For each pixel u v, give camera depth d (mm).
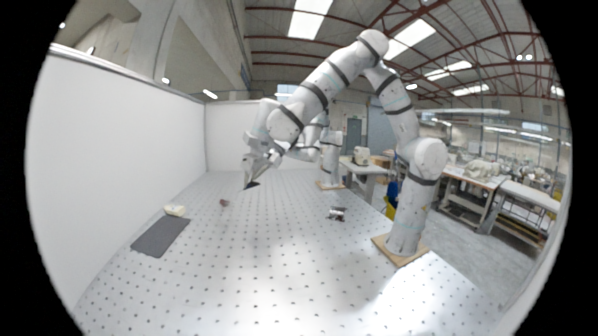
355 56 371
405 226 440
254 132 561
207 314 234
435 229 1630
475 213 1599
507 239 725
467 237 1229
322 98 412
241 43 3343
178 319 186
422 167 375
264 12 3370
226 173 1522
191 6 838
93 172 234
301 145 840
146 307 167
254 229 654
